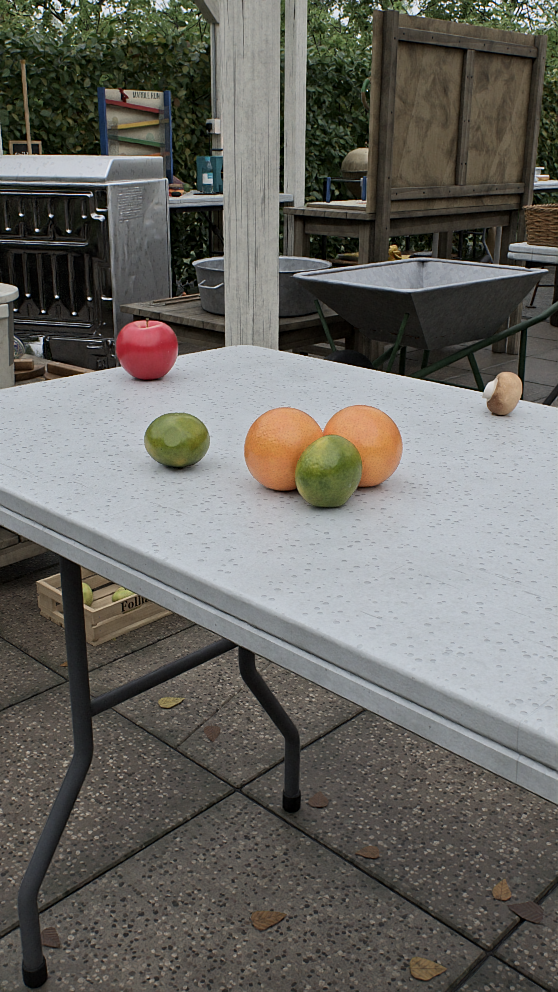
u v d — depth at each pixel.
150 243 4.130
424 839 1.507
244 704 1.866
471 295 3.247
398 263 3.738
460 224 4.514
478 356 4.960
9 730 1.776
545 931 1.332
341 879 1.423
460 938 1.319
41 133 5.474
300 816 1.556
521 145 4.642
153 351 1.195
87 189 3.762
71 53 5.570
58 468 0.898
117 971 1.262
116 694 1.218
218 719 1.816
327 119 7.327
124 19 21.037
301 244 4.306
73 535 0.784
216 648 1.333
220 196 5.509
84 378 1.241
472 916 1.357
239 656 1.390
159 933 1.323
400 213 4.103
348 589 0.659
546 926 1.340
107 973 1.259
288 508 0.805
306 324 3.520
